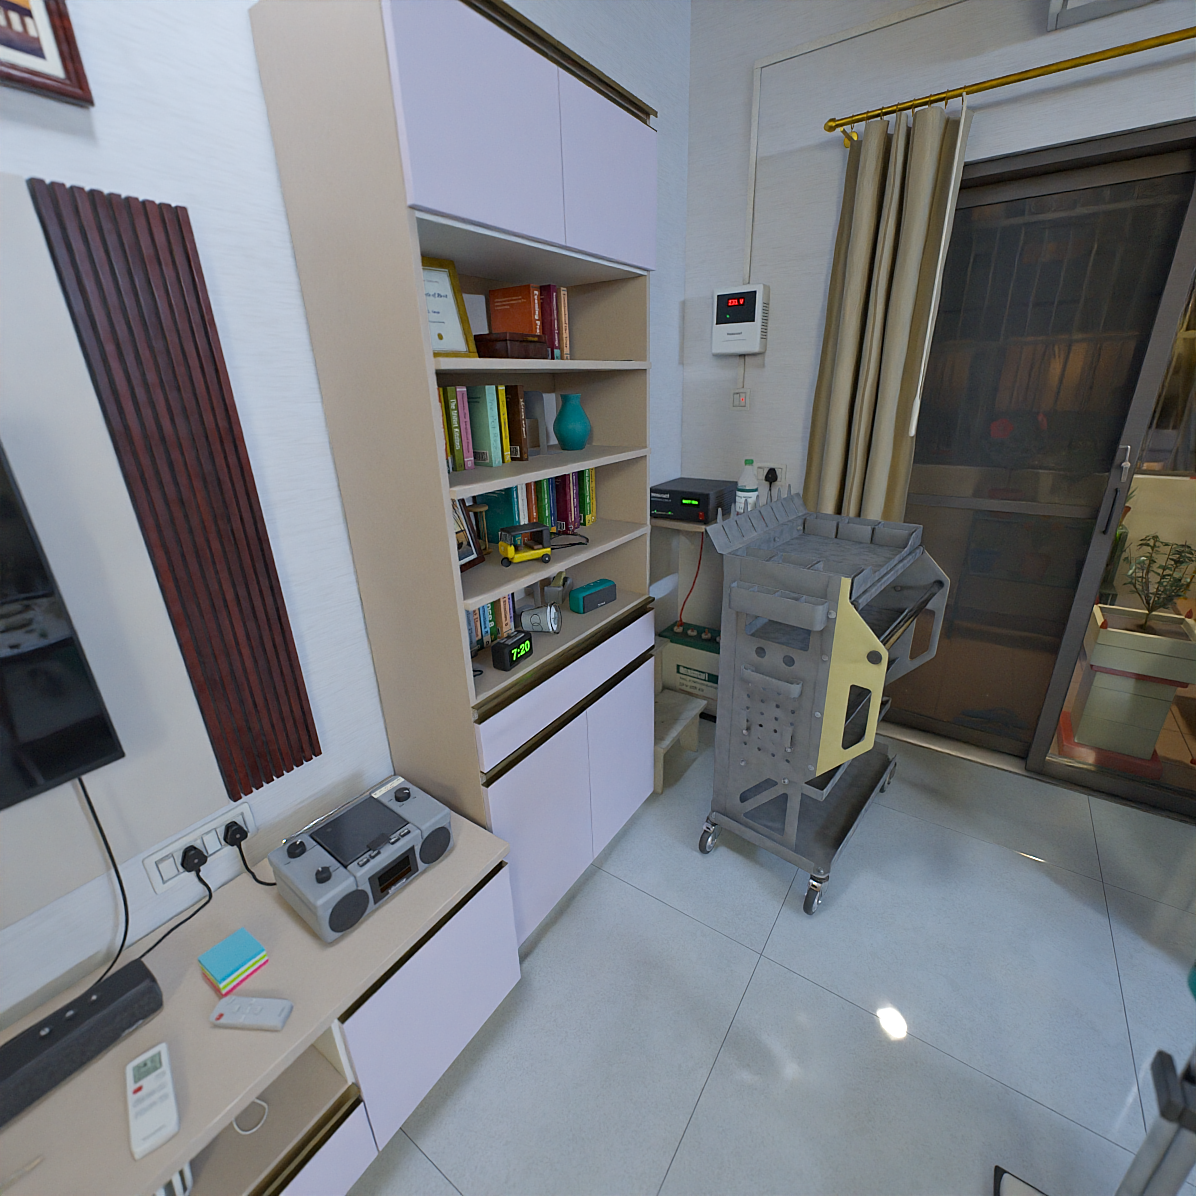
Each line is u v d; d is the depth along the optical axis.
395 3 0.802
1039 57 1.590
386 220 0.922
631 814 1.954
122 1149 0.774
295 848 1.102
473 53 0.919
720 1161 1.142
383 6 0.802
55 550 0.867
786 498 1.962
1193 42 1.435
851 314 1.870
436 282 1.184
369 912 1.100
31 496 0.834
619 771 1.819
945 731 2.431
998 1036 1.342
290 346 1.115
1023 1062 1.291
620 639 1.669
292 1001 0.955
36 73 0.769
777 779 1.676
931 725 2.456
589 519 1.721
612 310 1.564
